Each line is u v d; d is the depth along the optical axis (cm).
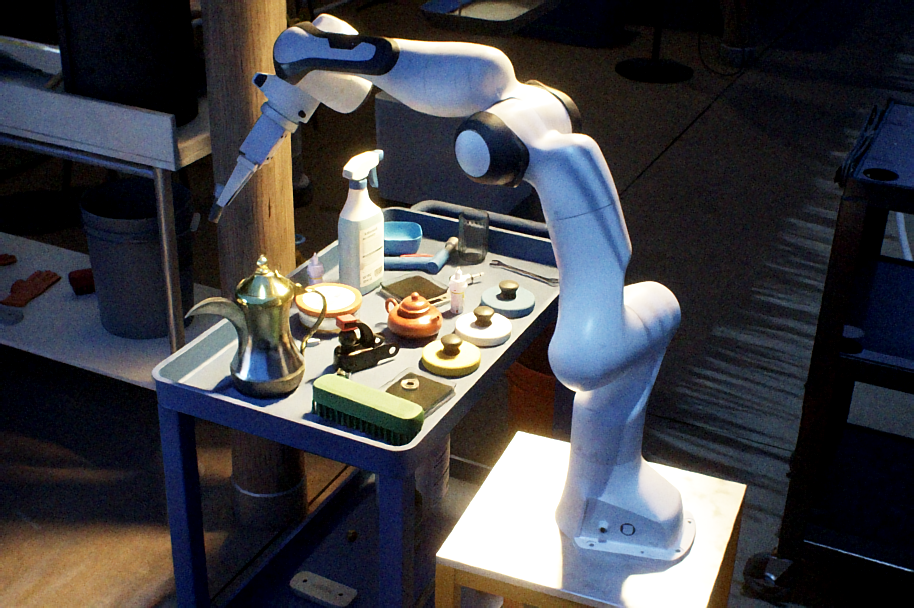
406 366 227.8
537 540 193.8
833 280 251.8
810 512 290.8
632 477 189.8
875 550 278.9
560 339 175.6
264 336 212.8
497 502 202.3
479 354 228.5
